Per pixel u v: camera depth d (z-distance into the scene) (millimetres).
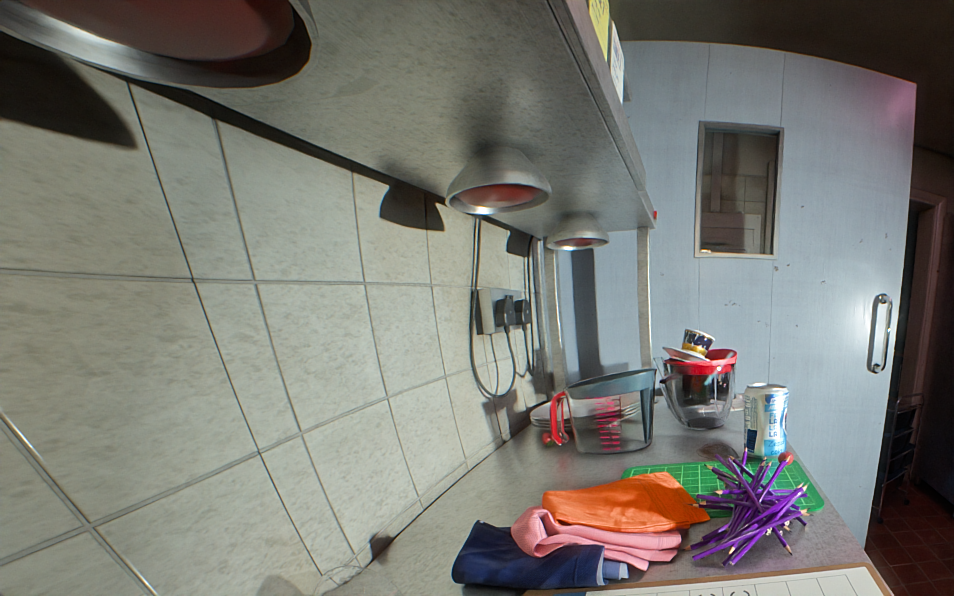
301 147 119
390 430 342
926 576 1860
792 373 1180
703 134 732
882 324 1153
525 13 96
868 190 908
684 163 772
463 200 271
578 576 293
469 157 246
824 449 1348
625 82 491
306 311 184
